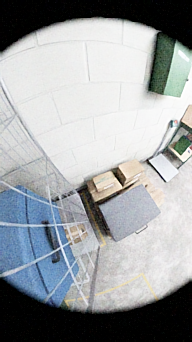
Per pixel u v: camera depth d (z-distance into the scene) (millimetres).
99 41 198
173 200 1134
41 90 304
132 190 906
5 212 172
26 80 232
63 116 469
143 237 896
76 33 144
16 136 404
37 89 290
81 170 993
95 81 375
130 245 858
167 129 1125
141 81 438
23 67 182
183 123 1044
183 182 1292
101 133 704
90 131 644
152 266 623
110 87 428
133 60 308
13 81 203
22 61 159
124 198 862
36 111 370
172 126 953
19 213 180
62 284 127
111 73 357
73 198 1158
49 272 132
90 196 1327
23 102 302
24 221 180
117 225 708
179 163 1567
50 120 449
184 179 1325
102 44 212
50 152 625
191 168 1453
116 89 449
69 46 188
